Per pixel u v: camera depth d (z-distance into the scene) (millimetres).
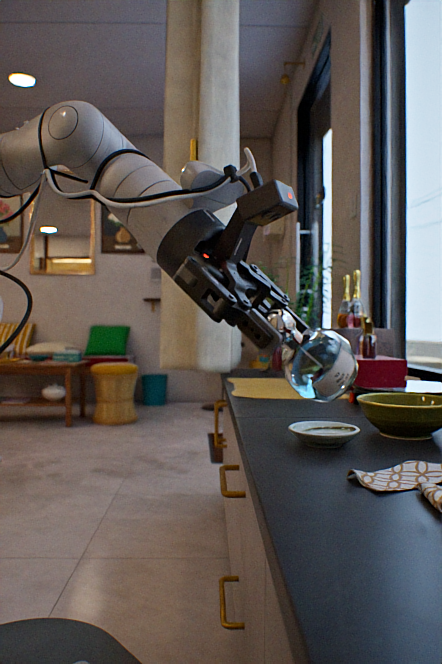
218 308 420
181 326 1586
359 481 526
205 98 1507
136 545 1641
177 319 1591
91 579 1412
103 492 2170
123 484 2285
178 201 484
